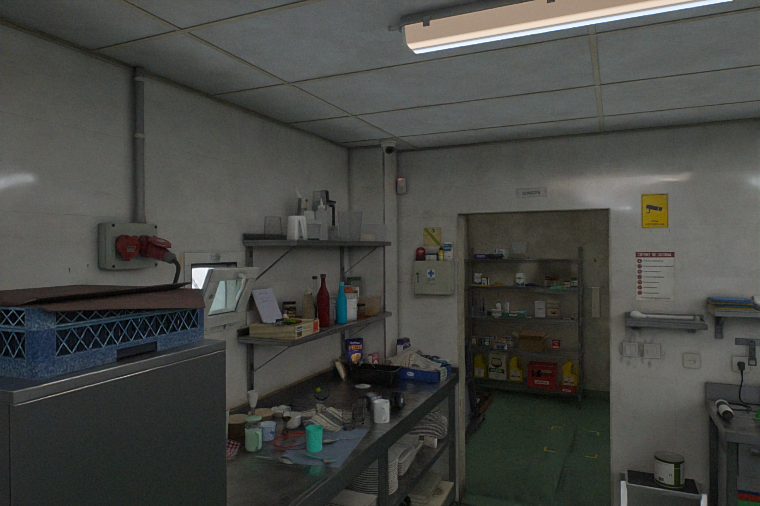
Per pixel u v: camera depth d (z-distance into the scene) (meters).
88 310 1.108
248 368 2.717
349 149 3.777
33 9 1.576
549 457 4.490
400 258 3.890
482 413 5.488
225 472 1.488
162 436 1.282
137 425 1.215
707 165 3.089
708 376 3.091
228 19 1.645
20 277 1.685
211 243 2.486
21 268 1.688
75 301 1.117
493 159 3.605
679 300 3.151
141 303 1.249
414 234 3.844
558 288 5.953
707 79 2.285
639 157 3.236
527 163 3.512
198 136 2.412
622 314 3.279
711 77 2.259
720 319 3.054
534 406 5.930
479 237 6.776
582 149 3.370
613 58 2.022
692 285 3.123
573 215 6.306
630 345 3.244
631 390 3.259
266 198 2.881
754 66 2.112
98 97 1.945
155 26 1.702
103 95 1.964
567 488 3.911
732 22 1.704
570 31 1.766
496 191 3.597
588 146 3.356
